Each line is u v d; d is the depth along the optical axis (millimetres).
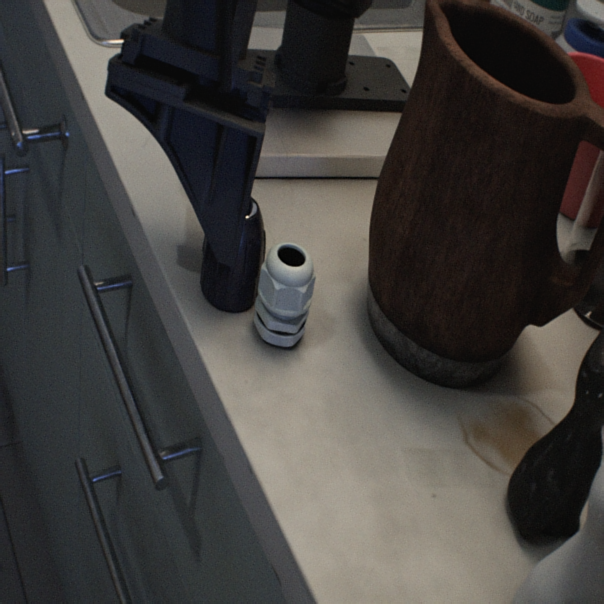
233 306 557
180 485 661
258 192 660
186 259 586
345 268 620
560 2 903
